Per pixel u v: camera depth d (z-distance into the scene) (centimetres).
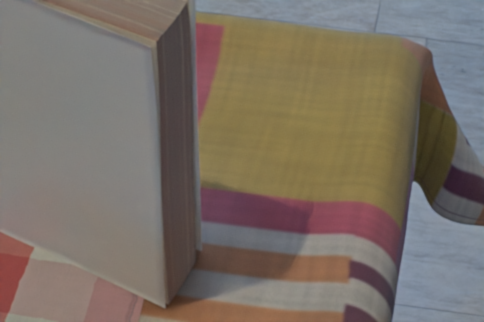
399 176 102.1
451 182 124.4
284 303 92.5
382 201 99.1
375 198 98.9
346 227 96.8
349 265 94.2
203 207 98.8
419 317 190.4
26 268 94.1
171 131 82.5
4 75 84.4
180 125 83.6
